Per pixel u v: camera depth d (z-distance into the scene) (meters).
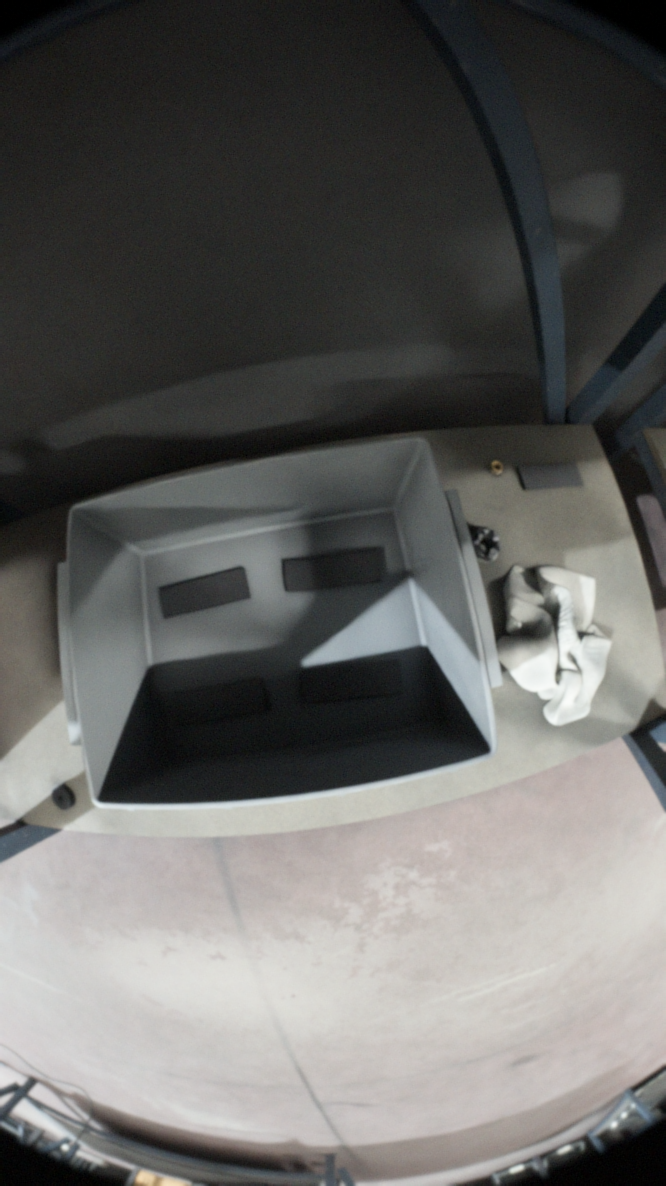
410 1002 0.499
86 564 0.350
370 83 0.116
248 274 0.327
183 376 0.465
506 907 0.554
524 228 0.202
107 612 0.380
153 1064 0.406
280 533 0.494
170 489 0.349
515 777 0.424
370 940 0.551
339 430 0.678
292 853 0.602
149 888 0.580
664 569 0.698
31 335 0.305
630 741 0.423
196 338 0.404
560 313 0.301
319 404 0.592
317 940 0.554
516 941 0.528
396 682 0.445
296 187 0.229
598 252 0.276
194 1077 0.399
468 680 0.326
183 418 0.556
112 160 0.150
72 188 0.160
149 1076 0.380
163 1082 0.375
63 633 0.307
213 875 0.591
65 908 0.554
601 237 0.251
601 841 0.572
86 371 0.397
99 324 0.334
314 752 0.419
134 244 0.250
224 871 0.593
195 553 0.491
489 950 0.527
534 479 0.504
